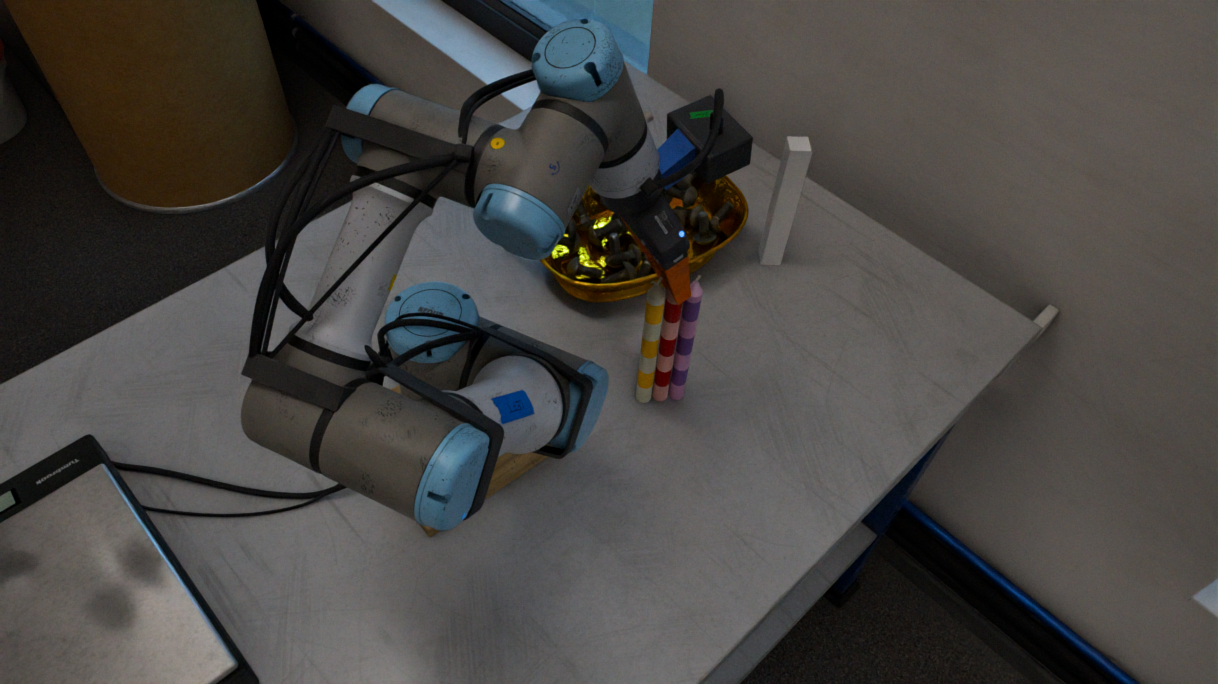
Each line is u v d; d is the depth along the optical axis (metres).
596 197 1.212
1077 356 1.225
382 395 0.609
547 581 0.900
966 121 1.159
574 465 0.987
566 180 0.592
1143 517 1.289
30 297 2.201
